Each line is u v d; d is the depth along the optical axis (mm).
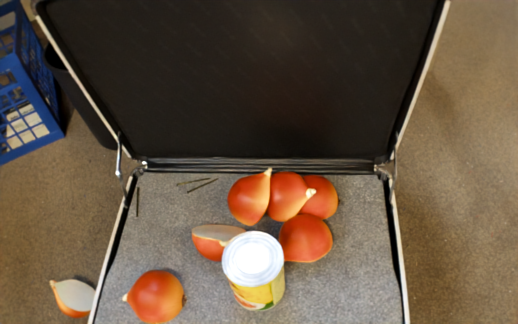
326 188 607
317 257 553
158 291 522
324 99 535
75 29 434
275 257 484
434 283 680
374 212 625
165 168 705
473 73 1030
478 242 722
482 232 734
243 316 536
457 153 860
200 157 698
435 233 742
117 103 565
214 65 487
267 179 595
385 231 603
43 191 865
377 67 473
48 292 709
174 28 434
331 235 578
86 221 809
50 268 742
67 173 894
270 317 532
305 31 430
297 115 571
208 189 673
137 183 690
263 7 404
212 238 538
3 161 921
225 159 695
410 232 749
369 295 542
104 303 555
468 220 753
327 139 622
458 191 798
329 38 438
